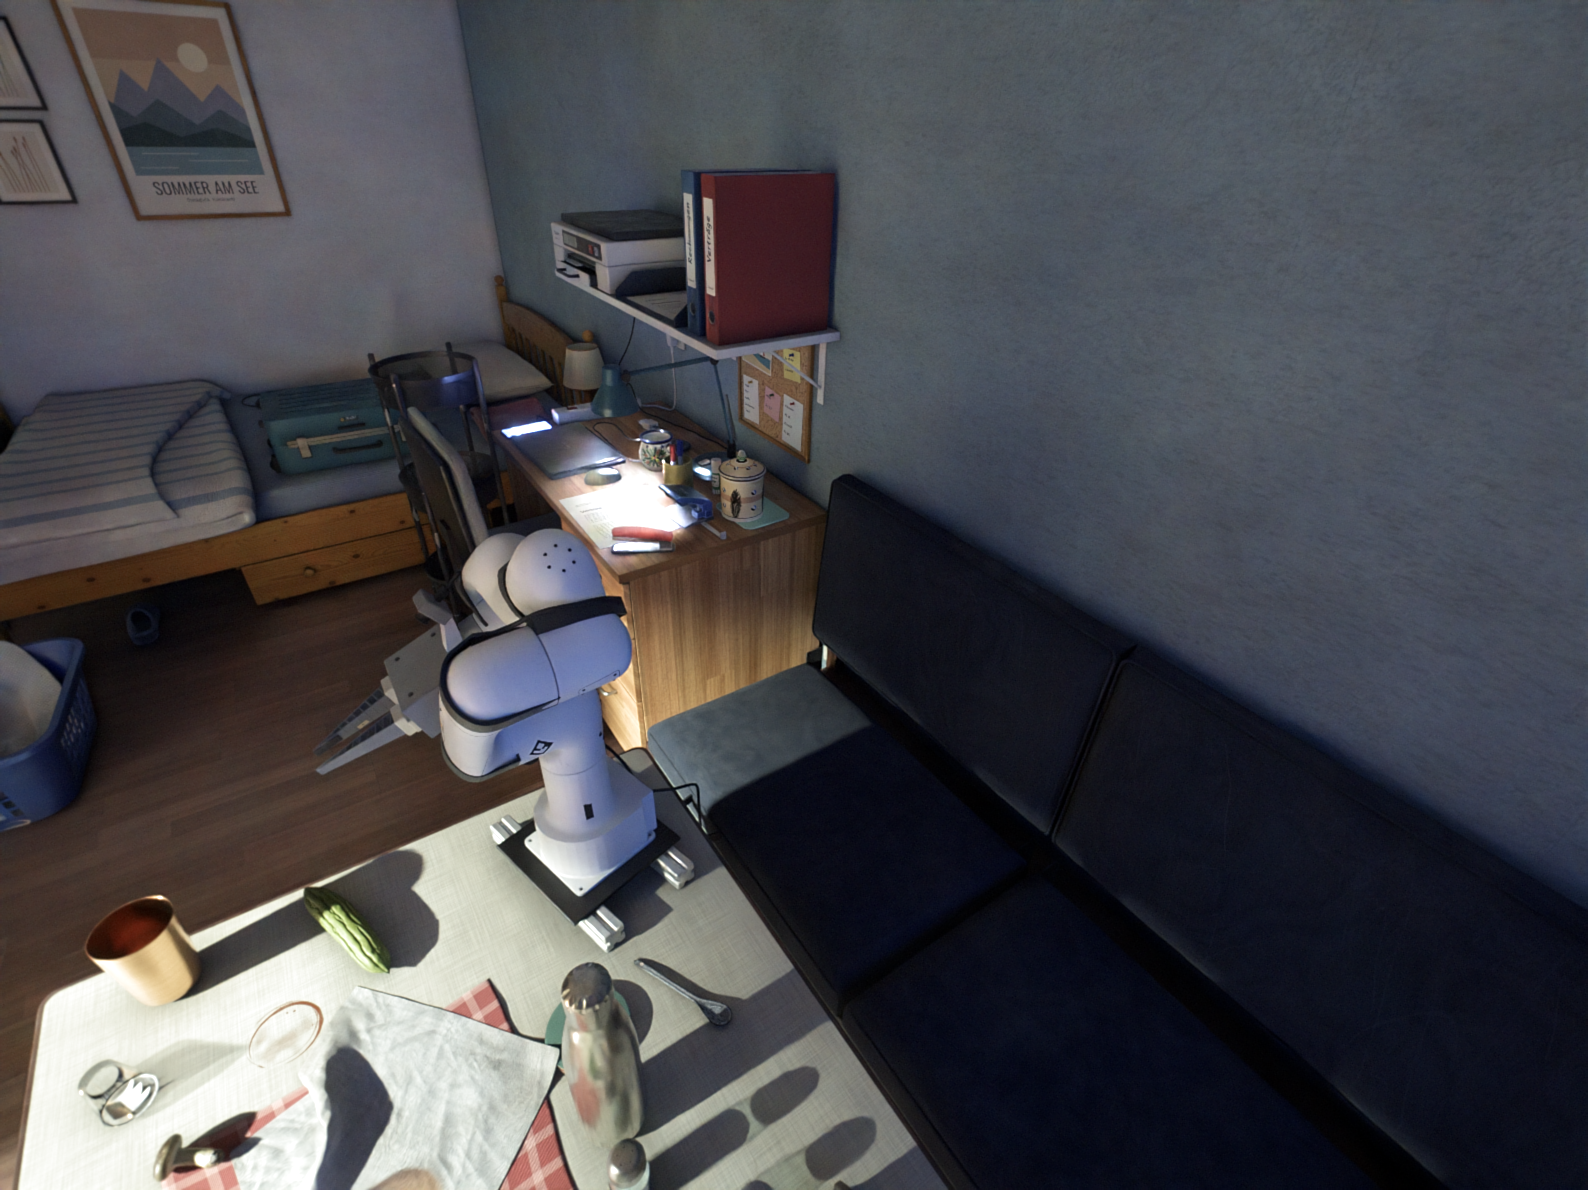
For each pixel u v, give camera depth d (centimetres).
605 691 213.5
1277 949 109.2
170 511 240.6
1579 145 72.0
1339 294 91.4
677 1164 75.9
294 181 322.2
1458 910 89.5
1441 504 89.0
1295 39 87.7
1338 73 85.4
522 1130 77.8
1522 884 87.7
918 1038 116.3
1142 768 121.2
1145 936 143.1
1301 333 95.9
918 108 135.9
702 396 239.9
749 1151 77.0
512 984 90.6
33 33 264.1
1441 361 85.2
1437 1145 97.1
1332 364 94.1
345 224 339.0
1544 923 84.4
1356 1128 117.7
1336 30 84.4
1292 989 108.7
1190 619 120.5
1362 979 100.3
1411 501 91.4
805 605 208.5
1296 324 96.1
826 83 153.4
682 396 252.1
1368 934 98.4
